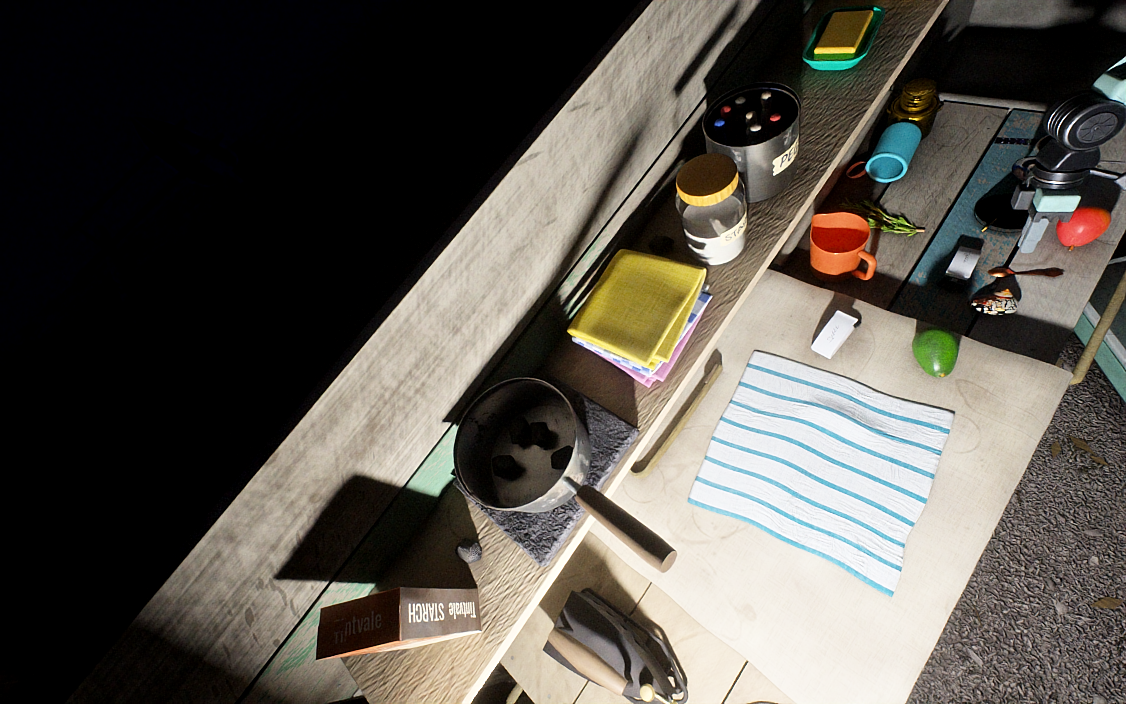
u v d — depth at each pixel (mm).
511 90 3327
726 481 949
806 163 689
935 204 1136
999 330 971
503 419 640
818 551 843
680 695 833
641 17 546
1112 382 1408
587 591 927
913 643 748
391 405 522
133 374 3486
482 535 613
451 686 545
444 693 544
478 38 3640
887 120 1242
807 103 737
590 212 631
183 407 2895
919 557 791
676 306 602
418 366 526
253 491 443
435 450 609
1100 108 708
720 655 838
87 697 412
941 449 845
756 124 610
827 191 1226
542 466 603
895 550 805
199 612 457
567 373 675
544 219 572
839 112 708
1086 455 1411
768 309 1080
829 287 1139
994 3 1491
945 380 892
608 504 470
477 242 511
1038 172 803
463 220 493
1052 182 793
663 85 628
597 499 477
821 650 783
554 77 3231
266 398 2703
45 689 403
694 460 991
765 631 821
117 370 3586
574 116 536
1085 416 1452
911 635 753
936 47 1405
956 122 1211
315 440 469
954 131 1202
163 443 2763
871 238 1155
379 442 532
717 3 637
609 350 630
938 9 732
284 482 464
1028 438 814
